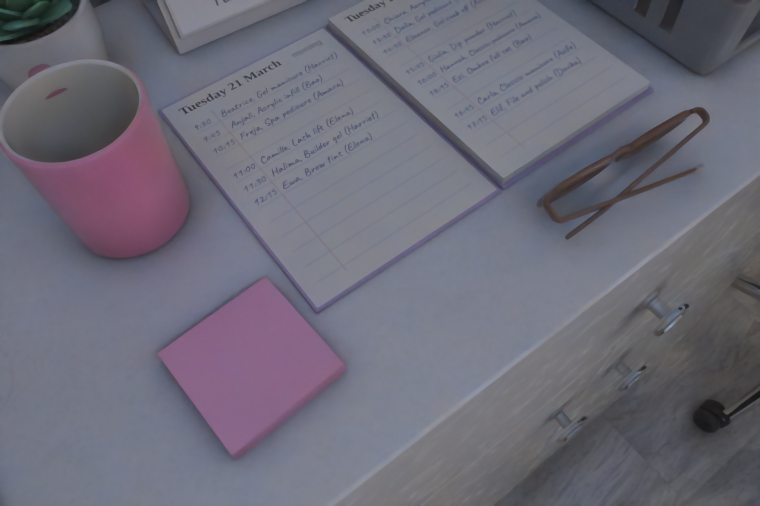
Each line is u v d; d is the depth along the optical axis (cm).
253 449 34.2
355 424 34.8
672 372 129.7
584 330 44.0
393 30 49.9
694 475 119.2
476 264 39.8
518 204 42.1
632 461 120.8
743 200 47.5
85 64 36.4
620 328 54.5
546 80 46.6
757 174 42.9
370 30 49.9
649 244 40.2
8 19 42.0
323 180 43.3
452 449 44.5
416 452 36.4
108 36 51.9
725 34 44.0
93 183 33.9
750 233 65.2
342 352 37.0
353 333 37.6
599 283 38.8
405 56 48.3
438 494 56.3
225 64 49.8
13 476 33.8
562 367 49.6
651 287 49.3
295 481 33.3
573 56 47.8
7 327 38.4
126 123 40.3
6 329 38.3
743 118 45.4
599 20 51.2
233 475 33.5
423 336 37.4
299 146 44.9
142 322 38.3
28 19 41.7
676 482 118.6
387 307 38.4
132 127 33.6
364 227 41.2
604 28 50.7
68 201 35.0
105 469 33.9
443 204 41.9
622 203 41.9
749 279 127.5
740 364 130.1
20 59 42.4
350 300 38.7
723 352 131.6
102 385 36.3
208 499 33.0
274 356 35.9
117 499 33.1
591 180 42.9
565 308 38.0
